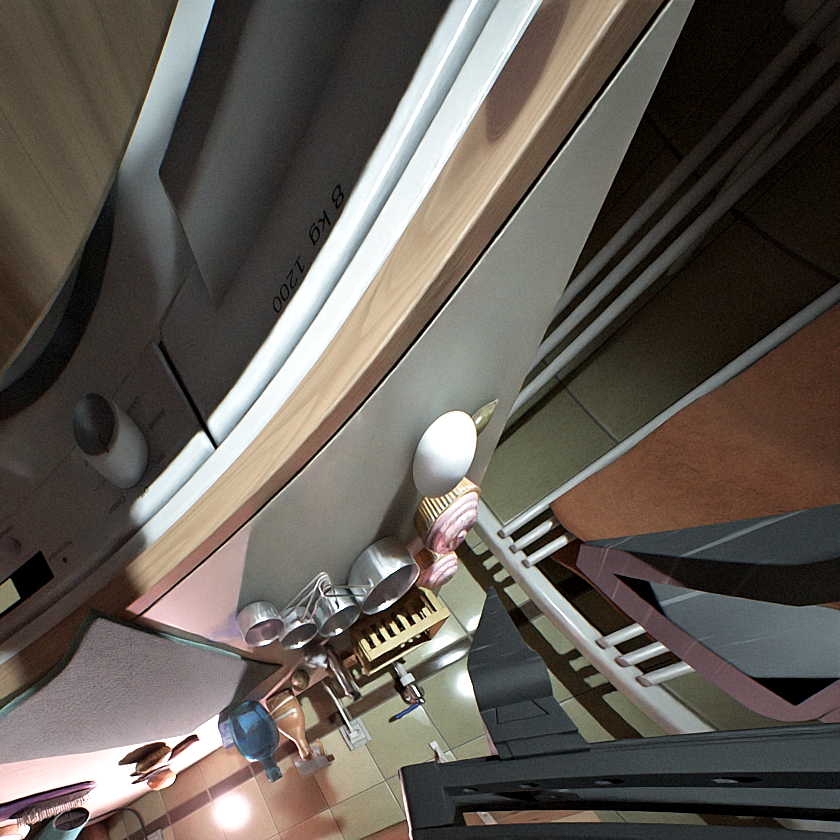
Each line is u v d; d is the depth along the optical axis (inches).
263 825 32.96
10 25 5.26
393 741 28.64
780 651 3.57
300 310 7.89
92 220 6.04
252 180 7.92
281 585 11.54
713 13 26.59
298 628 15.41
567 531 22.65
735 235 24.79
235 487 7.78
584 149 6.62
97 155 5.79
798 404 19.13
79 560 10.29
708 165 25.66
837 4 21.49
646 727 23.01
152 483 9.37
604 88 6.31
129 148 9.87
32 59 5.38
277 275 8.10
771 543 3.19
